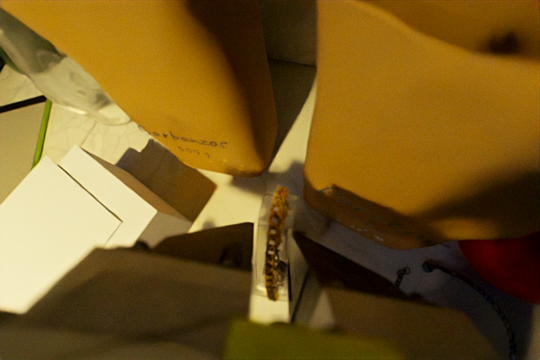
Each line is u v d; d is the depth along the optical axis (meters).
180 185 0.204
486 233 0.080
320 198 0.143
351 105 0.063
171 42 0.075
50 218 0.143
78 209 0.142
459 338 0.054
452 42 0.092
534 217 0.062
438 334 0.054
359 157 0.080
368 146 0.073
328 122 0.076
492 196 0.062
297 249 0.095
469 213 0.074
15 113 0.256
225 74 0.094
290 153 0.200
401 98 0.050
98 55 0.092
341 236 0.171
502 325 0.141
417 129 0.056
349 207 0.127
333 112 0.071
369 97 0.056
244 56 0.103
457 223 0.083
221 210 0.191
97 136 0.236
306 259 0.083
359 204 0.114
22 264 0.136
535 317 0.140
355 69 0.054
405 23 0.094
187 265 0.056
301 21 0.188
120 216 0.138
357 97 0.059
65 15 0.078
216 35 0.080
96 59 0.095
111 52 0.089
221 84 0.096
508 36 0.082
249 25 0.106
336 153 0.086
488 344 0.055
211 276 0.055
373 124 0.063
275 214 0.093
